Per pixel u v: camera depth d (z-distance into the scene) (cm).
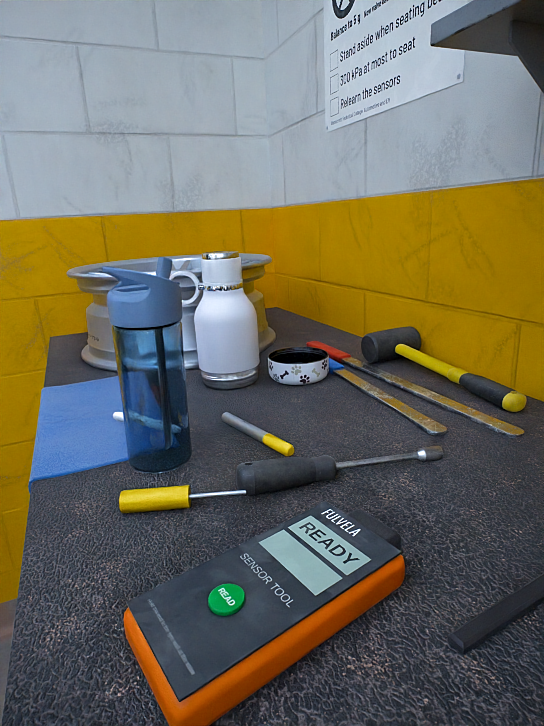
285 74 120.8
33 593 35.4
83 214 122.0
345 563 32.3
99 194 122.4
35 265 120.5
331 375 80.2
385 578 32.0
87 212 122.3
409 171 84.7
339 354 87.2
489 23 45.1
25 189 115.4
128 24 115.5
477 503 43.2
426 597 33.0
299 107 117.0
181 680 24.7
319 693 26.8
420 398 68.3
